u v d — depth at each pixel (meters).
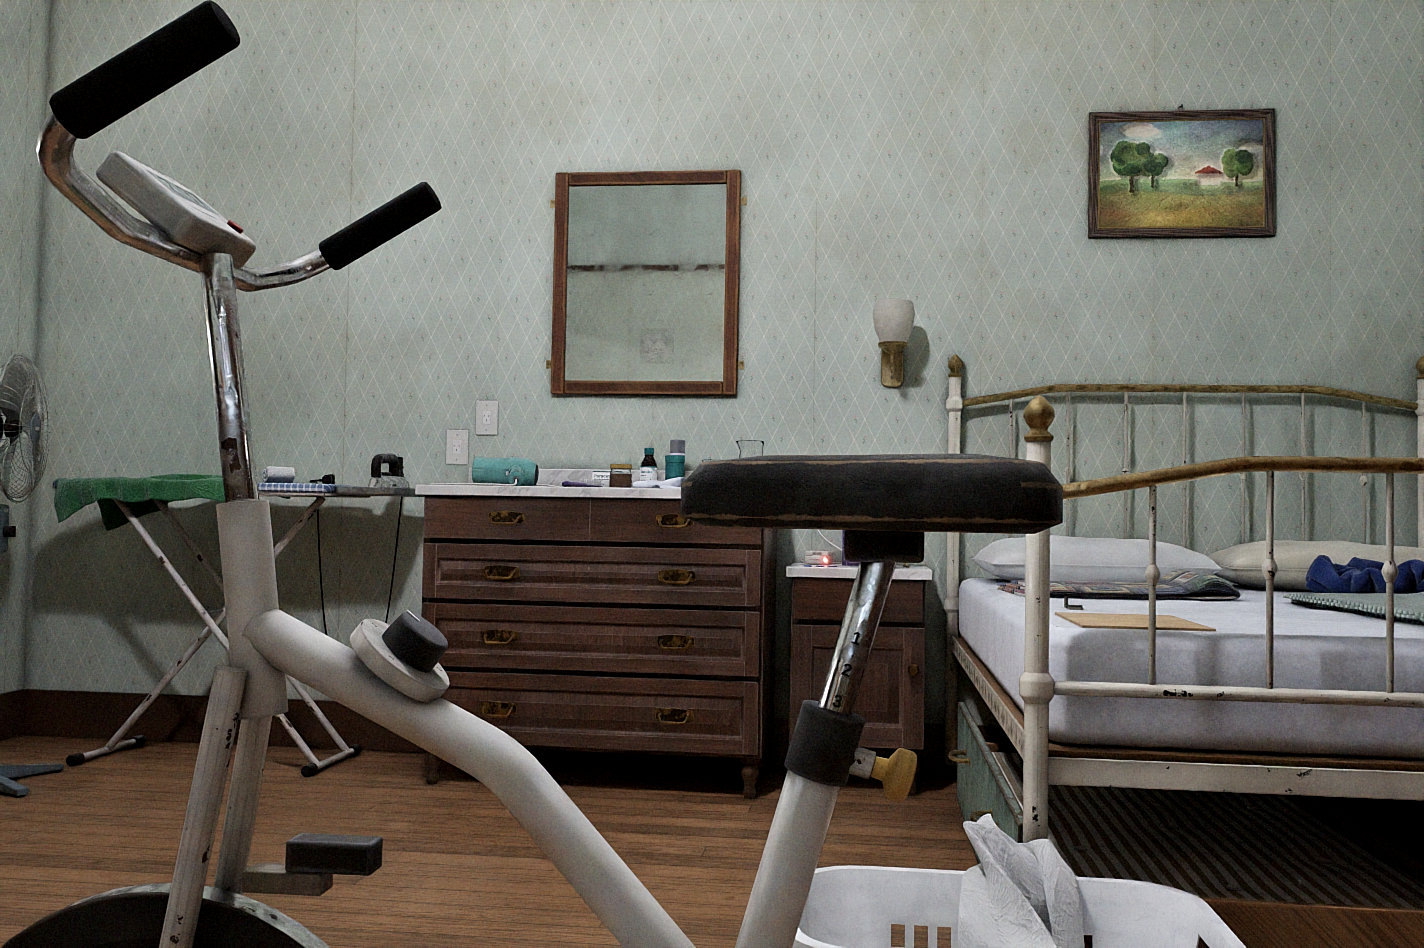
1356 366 3.792
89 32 4.354
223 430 0.986
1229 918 1.931
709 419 4.031
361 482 4.168
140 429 4.273
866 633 0.936
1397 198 3.797
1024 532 0.842
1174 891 1.775
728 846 2.994
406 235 4.182
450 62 4.187
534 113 4.144
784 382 4.006
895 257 3.978
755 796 3.542
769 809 3.386
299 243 4.228
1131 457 3.864
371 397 4.175
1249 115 3.847
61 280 4.331
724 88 4.068
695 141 4.073
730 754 3.495
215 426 4.239
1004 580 3.680
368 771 3.787
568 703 3.537
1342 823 2.531
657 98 4.094
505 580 3.579
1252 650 1.930
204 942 0.968
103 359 4.300
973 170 3.958
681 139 4.079
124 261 4.304
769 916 0.925
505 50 4.165
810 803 0.926
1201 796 2.760
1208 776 1.891
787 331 4.011
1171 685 1.904
